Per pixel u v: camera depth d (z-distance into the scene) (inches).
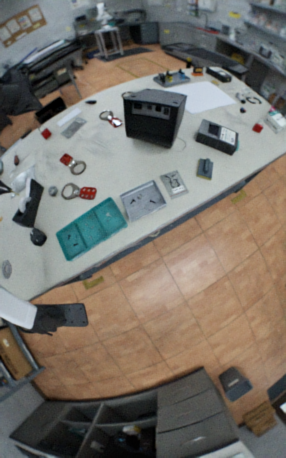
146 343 41.95
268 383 30.55
